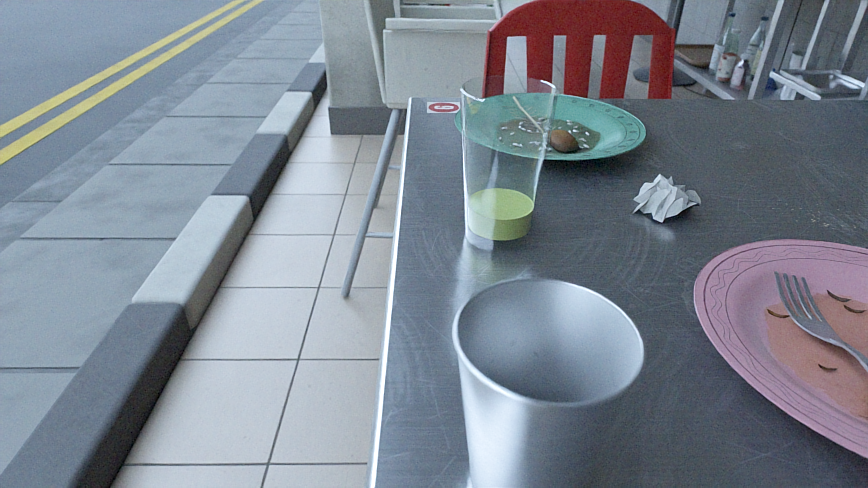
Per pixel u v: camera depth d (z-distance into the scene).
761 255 0.412
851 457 0.285
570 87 1.126
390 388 0.321
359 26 2.420
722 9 3.335
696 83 3.490
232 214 1.801
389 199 2.116
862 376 0.328
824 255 0.413
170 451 1.153
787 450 0.288
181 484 1.089
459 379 0.328
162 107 2.991
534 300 0.258
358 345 1.429
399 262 0.431
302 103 2.770
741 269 0.398
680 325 0.371
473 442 0.238
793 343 0.352
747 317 0.363
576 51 1.102
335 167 2.359
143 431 1.194
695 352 0.349
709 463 0.281
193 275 1.511
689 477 0.274
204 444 1.168
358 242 1.539
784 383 0.305
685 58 2.879
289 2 5.917
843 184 0.558
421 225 0.480
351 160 2.422
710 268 0.393
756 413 0.308
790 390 0.301
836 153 0.627
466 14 1.584
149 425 1.208
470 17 1.587
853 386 0.321
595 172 0.576
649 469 0.277
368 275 1.693
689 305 0.390
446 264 0.430
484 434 0.222
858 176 0.575
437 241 0.458
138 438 1.179
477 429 0.226
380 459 0.281
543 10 1.067
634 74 3.588
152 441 1.173
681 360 0.343
